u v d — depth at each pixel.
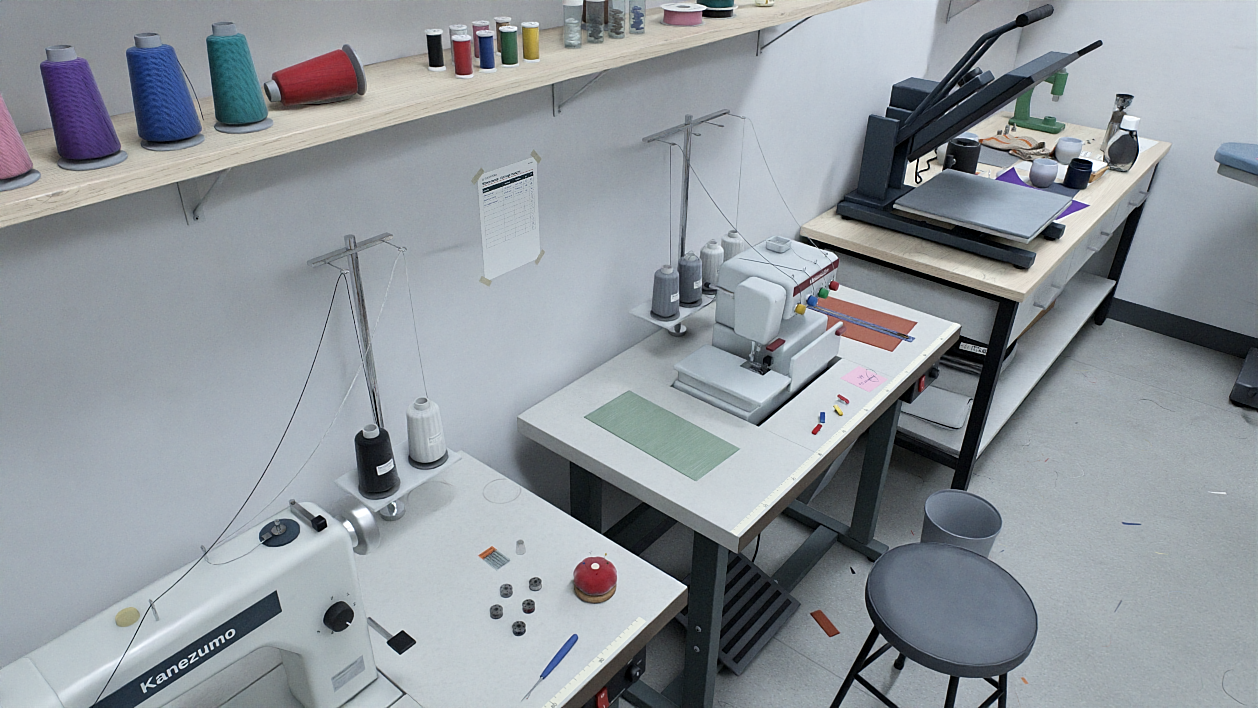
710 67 1.993
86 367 1.139
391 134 1.383
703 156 2.095
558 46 1.436
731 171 2.218
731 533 1.522
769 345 1.823
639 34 1.531
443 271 1.569
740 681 2.165
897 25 2.681
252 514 1.425
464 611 1.359
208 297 1.237
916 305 2.533
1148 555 2.572
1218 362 3.530
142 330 1.180
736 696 2.127
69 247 1.074
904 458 2.949
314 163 1.295
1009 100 2.312
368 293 1.455
